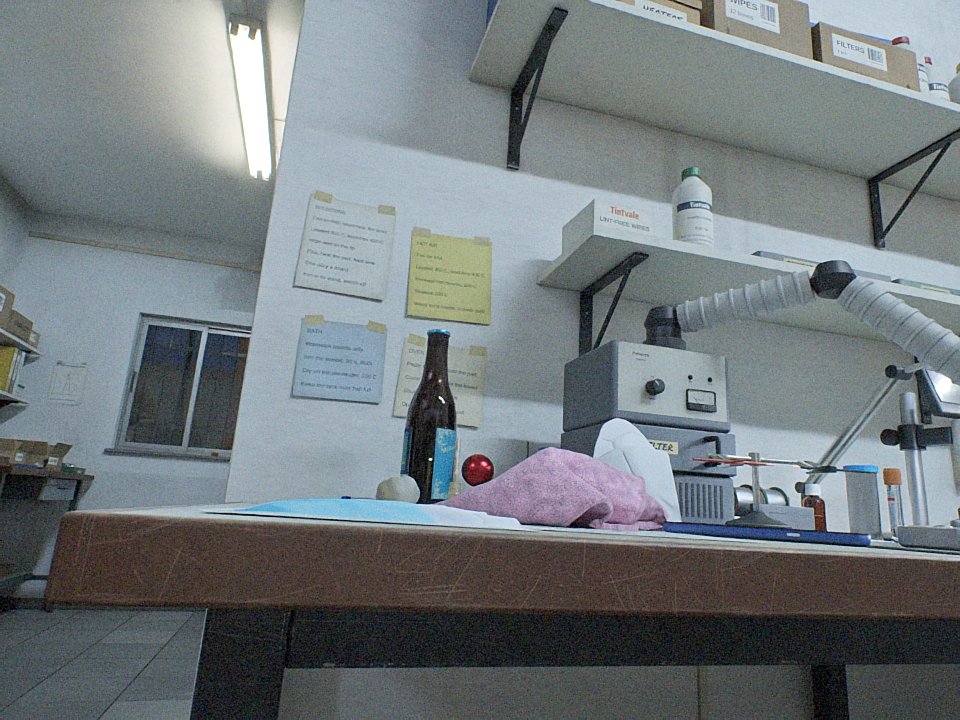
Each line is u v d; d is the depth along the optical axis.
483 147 1.195
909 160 1.377
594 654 0.361
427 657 0.335
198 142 3.506
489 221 1.163
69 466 4.016
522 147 1.220
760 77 1.160
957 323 1.225
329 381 1.011
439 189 1.148
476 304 1.115
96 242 4.580
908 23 1.653
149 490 4.335
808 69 1.132
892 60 1.230
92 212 4.488
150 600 0.238
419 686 0.950
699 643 0.381
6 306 3.745
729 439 0.863
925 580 0.344
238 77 2.808
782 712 1.111
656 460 0.719
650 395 0.852
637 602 0.294
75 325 4.433
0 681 2.523
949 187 1.484
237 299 4.792
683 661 0.375
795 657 0.397
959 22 1.718
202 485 4.436
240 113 3.216
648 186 1.287
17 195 4.239
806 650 0.401
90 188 4.127
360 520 0.325
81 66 2.930
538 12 1.041
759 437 1.227
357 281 1.061
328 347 1.024
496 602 0.275
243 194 4.079
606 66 1.156
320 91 1.124
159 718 2.223
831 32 1.197
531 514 0.474
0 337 3.830
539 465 0.496
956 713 1.215
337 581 0.258
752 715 1.093
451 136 1.180
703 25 1.151
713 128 1.318
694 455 0.842
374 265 1.077
